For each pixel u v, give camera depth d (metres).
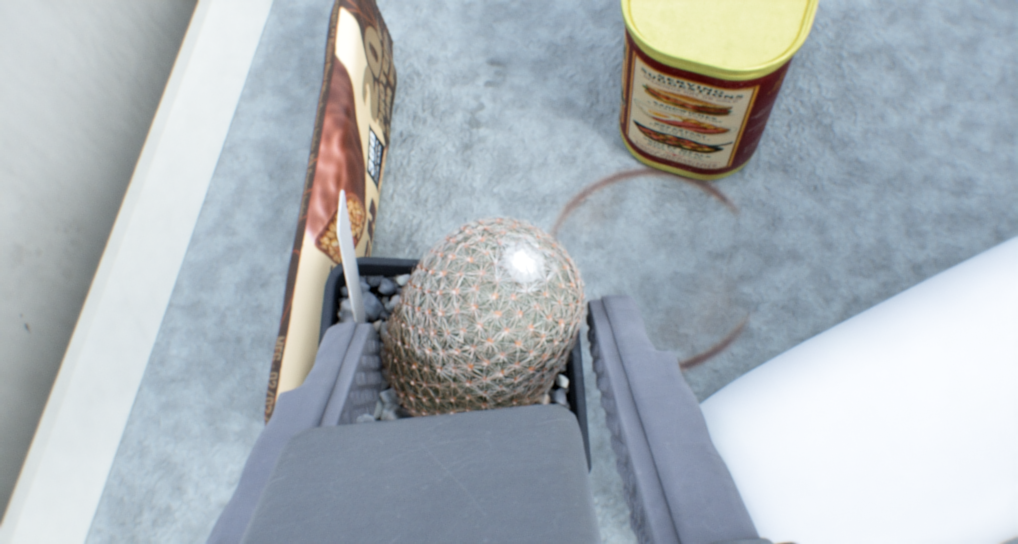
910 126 0.330
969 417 0.207
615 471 0.300
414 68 0.357
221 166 0.351
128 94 0.528
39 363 0.492
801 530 0.217
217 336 0.328
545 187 0.336
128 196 0.355
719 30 0.258
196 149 0.356
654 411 0.148
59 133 0.474
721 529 0.117
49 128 0.466
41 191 0.469
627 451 0.143
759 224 0.323
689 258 0.322
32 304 0.478
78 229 0.504
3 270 0.451
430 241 0.333
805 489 0.218
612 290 0.320
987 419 0.206
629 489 0.147
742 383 0.236
